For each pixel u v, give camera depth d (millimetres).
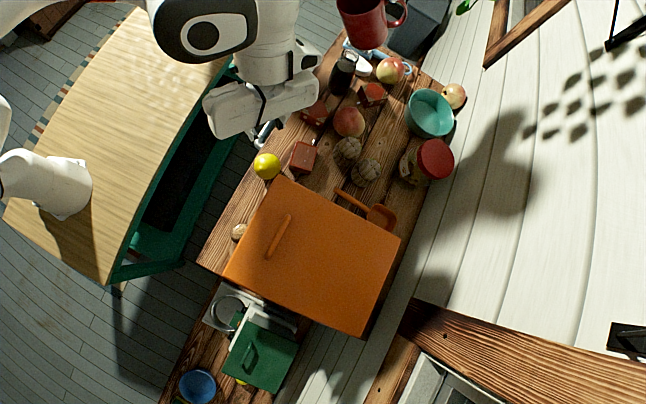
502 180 434
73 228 554
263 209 414
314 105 633
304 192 436
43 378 860
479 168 522
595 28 317
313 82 413
